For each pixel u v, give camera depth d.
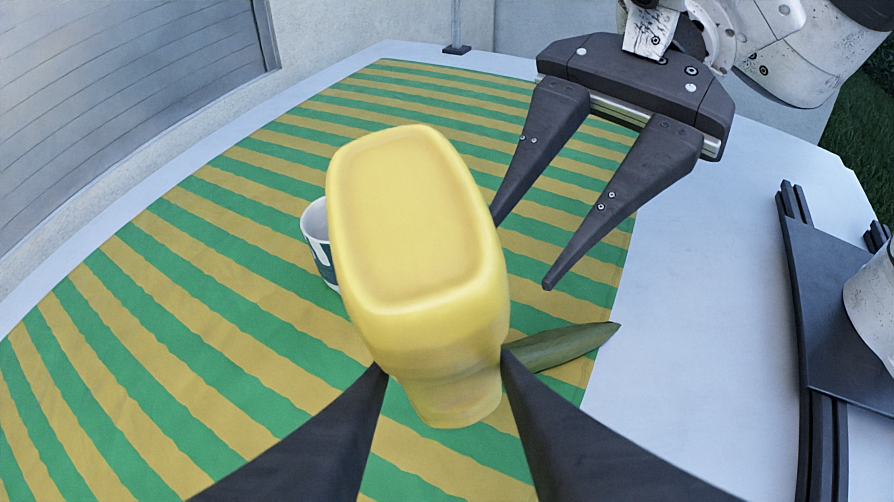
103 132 0.668
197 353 0.399
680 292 0.444
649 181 0.177
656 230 0.522
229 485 0.060
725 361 0.372
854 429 0.284
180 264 0.498
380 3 1.284
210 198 0.603
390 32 1.397
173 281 0.475
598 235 0.181
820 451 0.249
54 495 0.260
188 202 0.599
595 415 0.346
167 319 0.431
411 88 0.869
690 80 0.183
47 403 0.334
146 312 0.438
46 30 0.473
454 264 0.093
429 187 0.108
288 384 0.376
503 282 0.094
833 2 0.151
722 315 0.415
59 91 0.547
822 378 0.292
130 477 0.292
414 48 1.091
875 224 0.466
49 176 0.583
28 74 0.475
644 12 0.188
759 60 0.236
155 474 0.298
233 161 0.681
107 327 0.419
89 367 0.376
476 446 0.331
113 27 0.599
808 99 0.225
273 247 0.516
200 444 0.326
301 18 1.015
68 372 0.368
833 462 0.241
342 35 1.187
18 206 0.534
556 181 0.603
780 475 0.274
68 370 0.370
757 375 0.354
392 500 0.298
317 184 0.614
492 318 0.093
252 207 0.580
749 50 0.191
